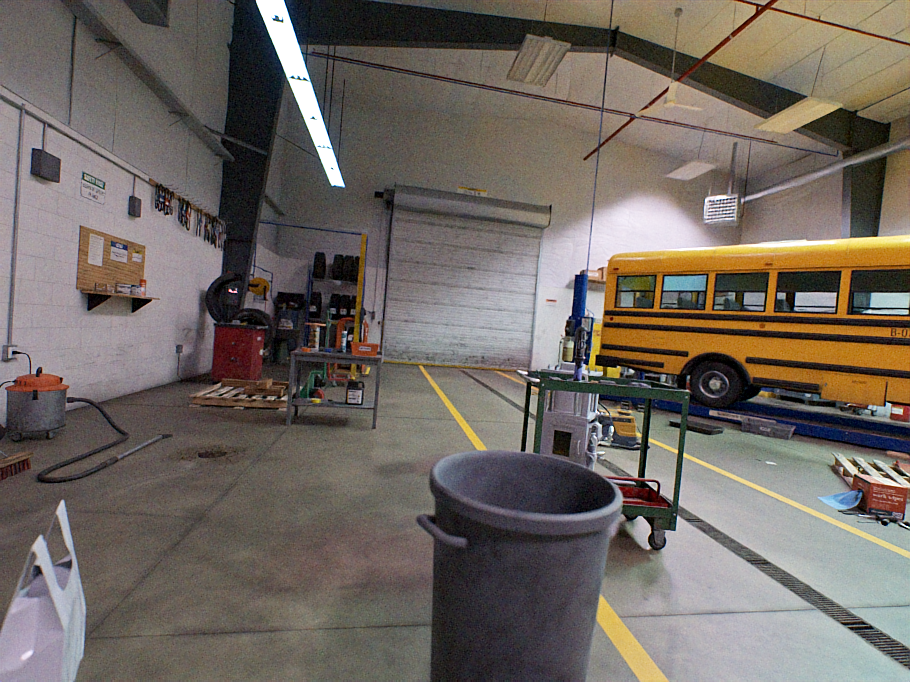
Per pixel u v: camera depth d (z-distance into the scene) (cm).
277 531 221.0
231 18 748.5
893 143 908.0
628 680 143.1
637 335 793.7
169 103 559.2
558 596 94.0
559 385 230.2
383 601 172.7
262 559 194.8
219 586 173.2
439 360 1236.2
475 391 795.4
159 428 385.0
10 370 350.3
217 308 715.8
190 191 661.1
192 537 208.2
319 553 203.8
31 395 318.1
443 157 1236.1
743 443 539.4
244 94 766.9
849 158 995.1
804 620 184.4
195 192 675.8
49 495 238.7
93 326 444.7
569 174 1305.0
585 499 125.6
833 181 1132.2
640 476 278.4
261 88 771.4
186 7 603.5
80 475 263.6
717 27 836.2
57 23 385.1
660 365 761.9
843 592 209.6
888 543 272.2
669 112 1132.3
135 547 195.5
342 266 1157.7
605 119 1224.4
